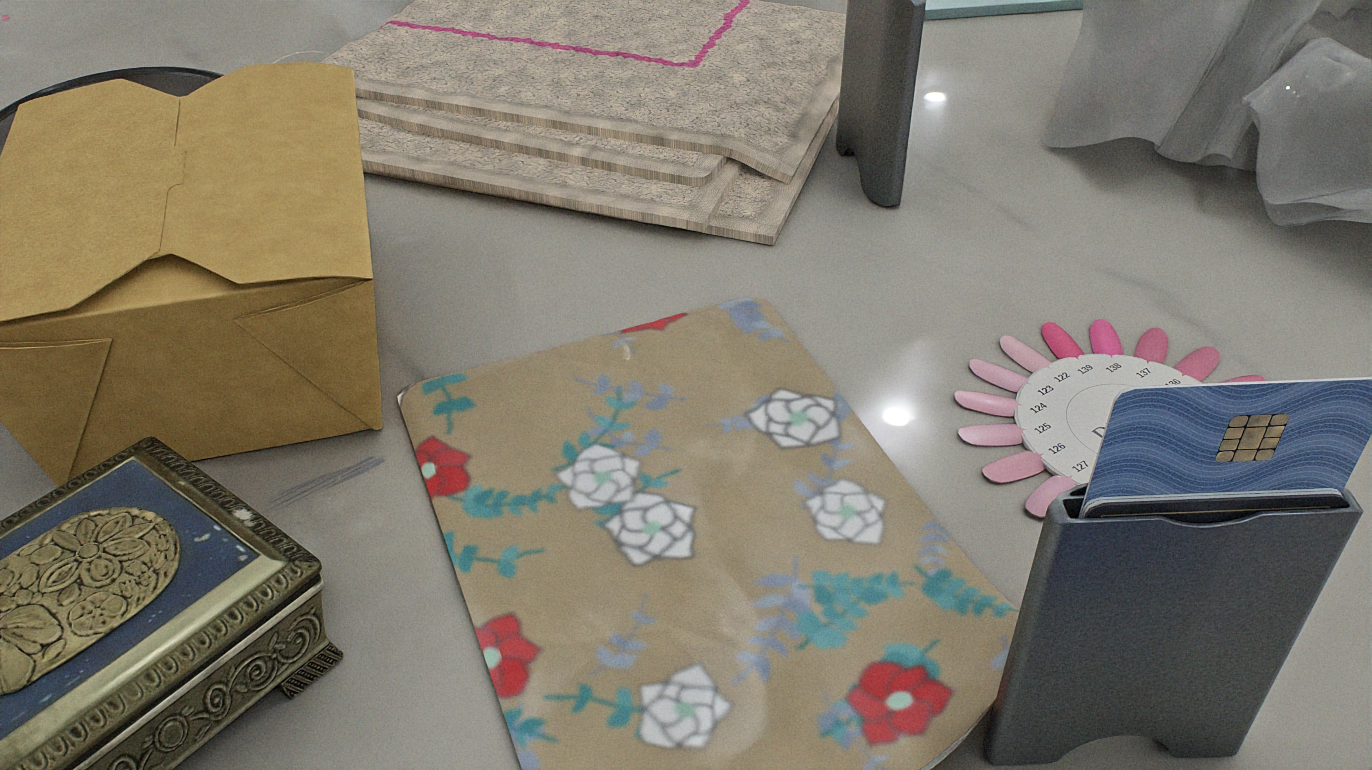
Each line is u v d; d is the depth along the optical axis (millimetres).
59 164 359
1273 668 254
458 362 390
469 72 516
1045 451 352
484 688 293
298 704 291
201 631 260
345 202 346
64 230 331
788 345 391
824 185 472
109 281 312
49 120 382
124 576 268
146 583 266
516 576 318
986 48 564
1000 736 268
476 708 289
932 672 289
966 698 278
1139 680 255
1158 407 209
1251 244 436
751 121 480
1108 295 414
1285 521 224
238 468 354
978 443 356
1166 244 437
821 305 412
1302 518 223
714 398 373
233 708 278
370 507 341
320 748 282
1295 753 278
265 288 318
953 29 580
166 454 304
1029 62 552
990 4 588
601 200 450
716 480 346
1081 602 237
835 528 331
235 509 289
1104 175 475
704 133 472
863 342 396
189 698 263
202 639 259
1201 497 223
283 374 340
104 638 256
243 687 277
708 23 552
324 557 327
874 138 446
